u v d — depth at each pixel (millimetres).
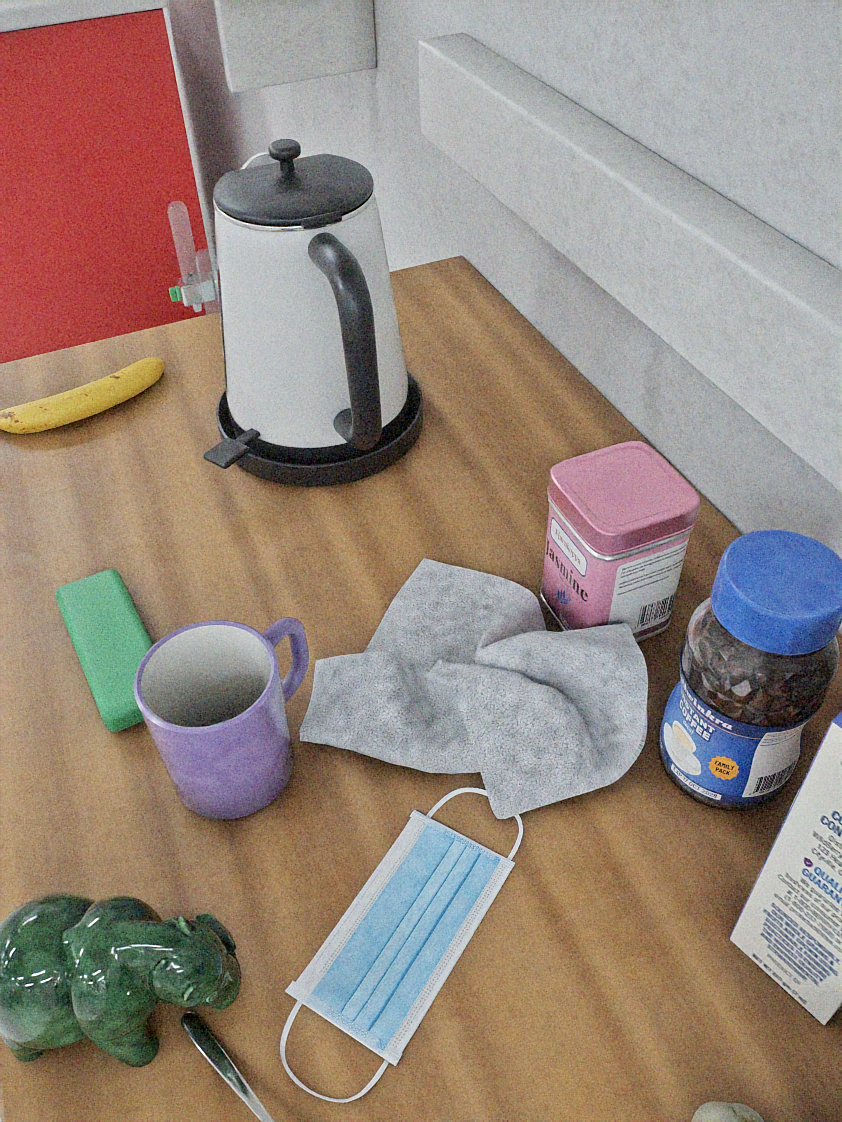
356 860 550
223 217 681
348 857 551
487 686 581
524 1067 469
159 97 1730
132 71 1684
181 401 881
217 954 458
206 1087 466
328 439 770
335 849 555
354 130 1283
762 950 490
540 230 789
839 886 416
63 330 1940
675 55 645
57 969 443
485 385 886
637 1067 467
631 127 715
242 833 564
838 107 532
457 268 1047
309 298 694
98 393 852
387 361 765
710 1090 459
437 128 916
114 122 1726
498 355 922
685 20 625
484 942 514
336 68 1120
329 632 675
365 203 685
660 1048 473
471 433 835
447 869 543
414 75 1049
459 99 854
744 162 615
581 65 750
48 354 944
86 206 1801
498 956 508
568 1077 465
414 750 578
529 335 946
